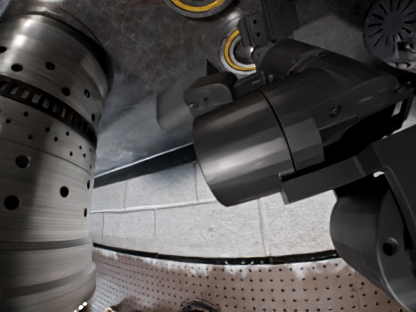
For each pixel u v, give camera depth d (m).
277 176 0.072
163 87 0.349
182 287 0.434
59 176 0.146
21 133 0.117
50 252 0.112
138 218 0.655
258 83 0.135
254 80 0.134
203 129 0.083
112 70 0.286
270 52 0.129
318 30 0.233
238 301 0.348
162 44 0.254
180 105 0.299
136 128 0.490
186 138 0.581
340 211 0.078
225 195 0.081
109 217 0.763
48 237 0.119
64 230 0.139
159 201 0.625
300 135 0.063
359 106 0.061
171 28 0.230
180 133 0.545
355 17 0.200
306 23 0.223
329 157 0.078
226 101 0.132
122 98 0.364
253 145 0.071
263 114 0.072
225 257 0.435
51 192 0.133
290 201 0.062
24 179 0.111
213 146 0.077
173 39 0.248
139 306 0.480
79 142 0.183
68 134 0.166
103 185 0.856
